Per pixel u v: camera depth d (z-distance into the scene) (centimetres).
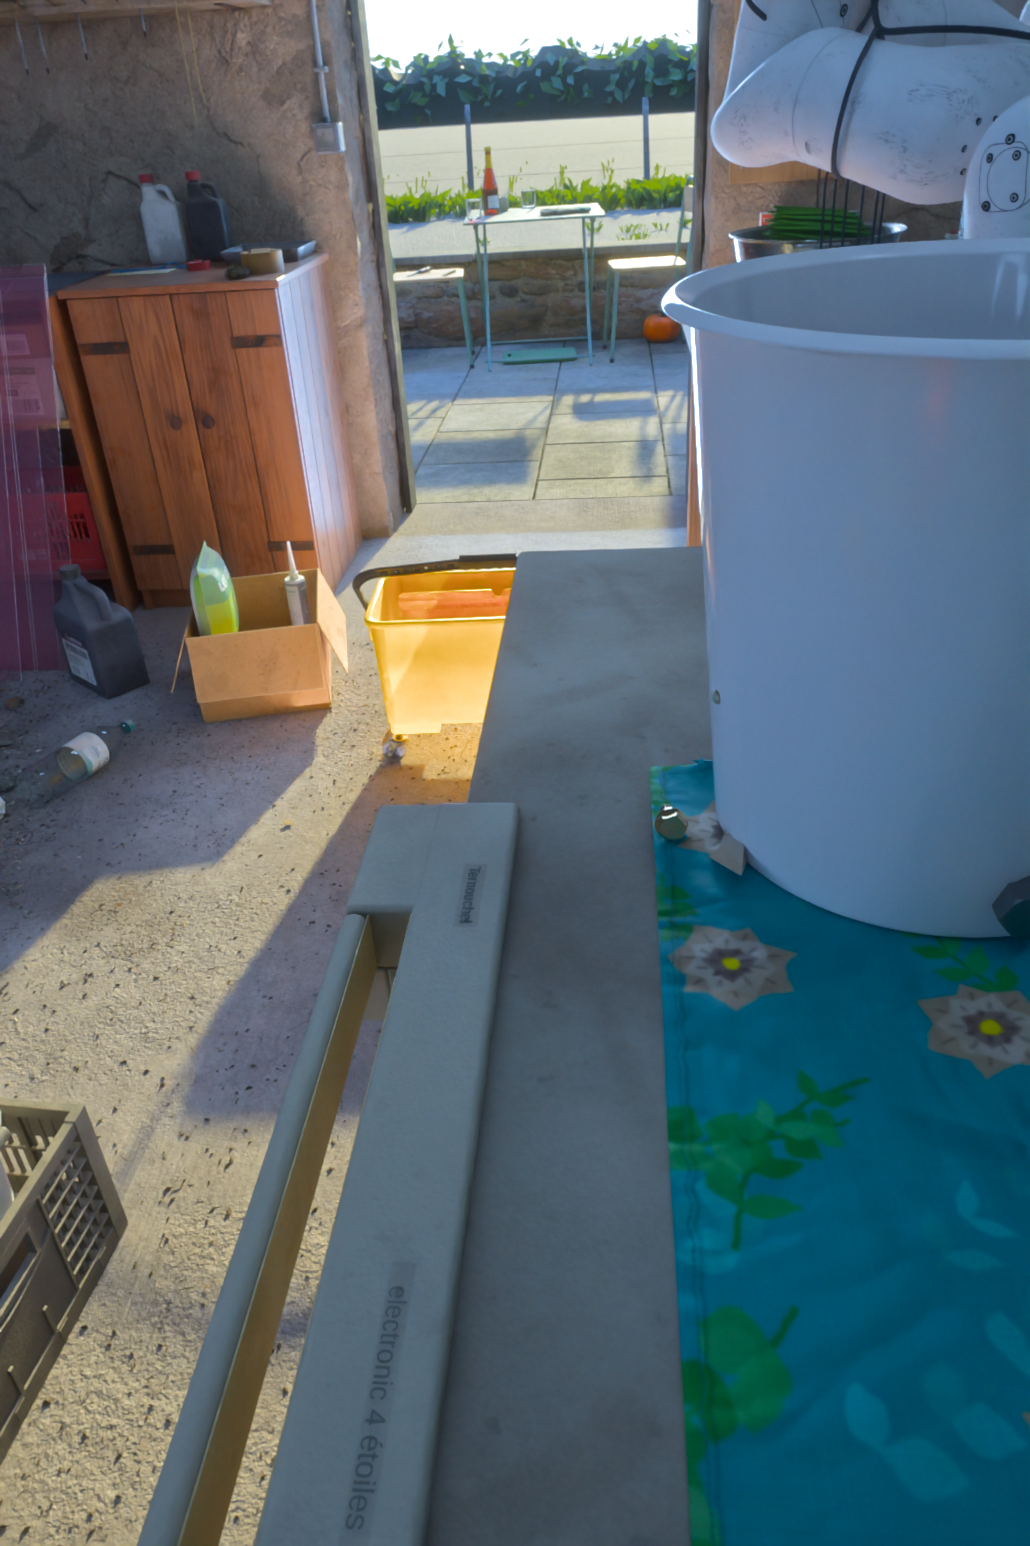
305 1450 31.7
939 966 48.9
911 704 43.9
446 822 59.2
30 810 229.4
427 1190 39.1
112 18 293.8
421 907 53.0
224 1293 36.4
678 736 67.9
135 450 294.2
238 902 198.2
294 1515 30.2
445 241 1178.3
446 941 50.7
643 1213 39.0
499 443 457.5
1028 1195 38.6
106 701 271.3
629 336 640.0
